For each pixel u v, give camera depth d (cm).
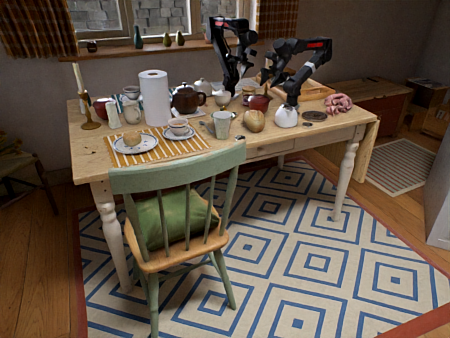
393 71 336.8
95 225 207.0
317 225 209.9
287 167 268.6
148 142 139.7
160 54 230.5
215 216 137.9
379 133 305.4
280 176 257.0
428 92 343.0
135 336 146.8
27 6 179.5
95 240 195.9
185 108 161.5
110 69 221.6
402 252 191.8
